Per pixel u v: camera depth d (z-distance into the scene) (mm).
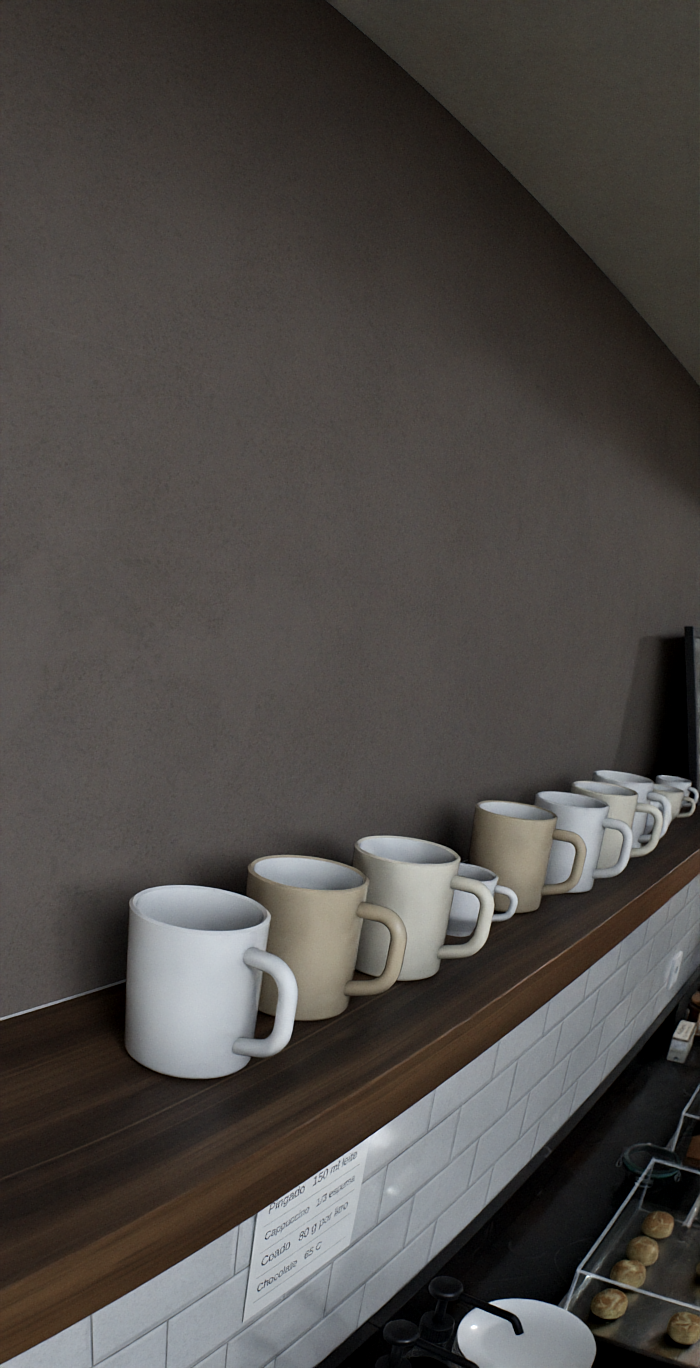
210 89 570
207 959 522
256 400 680
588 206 1003
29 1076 503
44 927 590
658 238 1055
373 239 763
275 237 660
